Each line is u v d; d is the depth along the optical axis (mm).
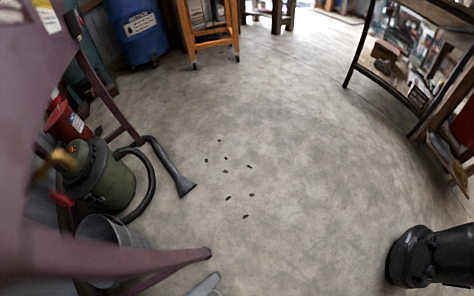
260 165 718
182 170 726
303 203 608
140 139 796
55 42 148
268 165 716
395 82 730
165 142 822
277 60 1233
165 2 1161
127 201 607
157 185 688
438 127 530
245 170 709
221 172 711
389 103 921
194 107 957
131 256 151
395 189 575
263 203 623
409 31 1278
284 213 594
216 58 1304
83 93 1131
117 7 730
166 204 637
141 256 172
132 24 903
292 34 1622
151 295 412
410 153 671
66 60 202
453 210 368
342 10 2654
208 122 879
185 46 1362
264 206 616
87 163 414
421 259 207
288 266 478
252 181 679
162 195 660
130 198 622
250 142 790
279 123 846
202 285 307
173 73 1221
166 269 231
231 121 873
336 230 529
